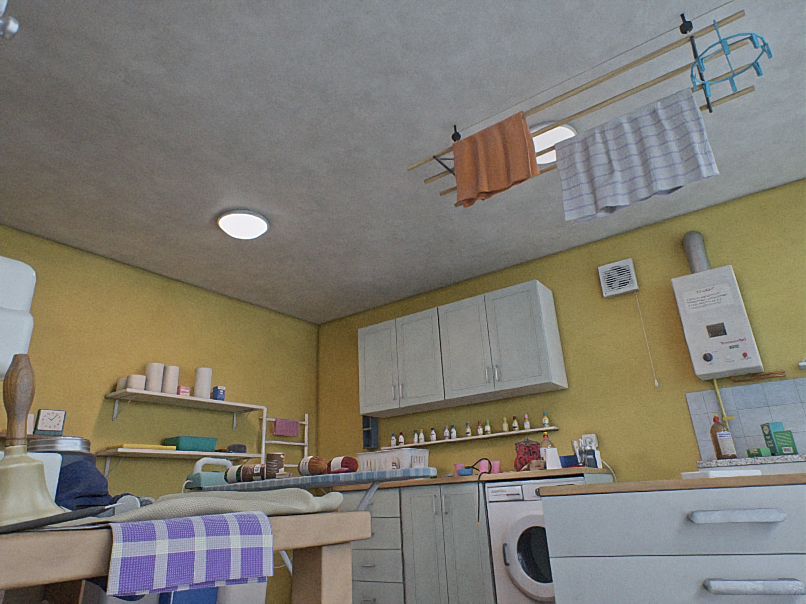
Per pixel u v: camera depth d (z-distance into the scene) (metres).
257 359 4.564
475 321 3.878
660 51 1.825
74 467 0.812
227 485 2.287
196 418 3.955
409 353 4.149
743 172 3.102
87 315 3.502
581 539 1.183
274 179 2.922
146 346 3.778
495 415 3.935
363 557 3.574
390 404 4.125
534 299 3.651
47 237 3.398
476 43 2.122
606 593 1.136
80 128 2.471
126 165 2.744
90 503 0.792
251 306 4.658
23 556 0.319
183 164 2.758
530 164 2.025
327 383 5.011
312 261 3.920
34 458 0.560
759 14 2.071
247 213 3.199
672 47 1.807
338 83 2.284
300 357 4.989
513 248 3.887
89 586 2.940
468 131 2.624
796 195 3.194
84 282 3.540
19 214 3.131
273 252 3.751
